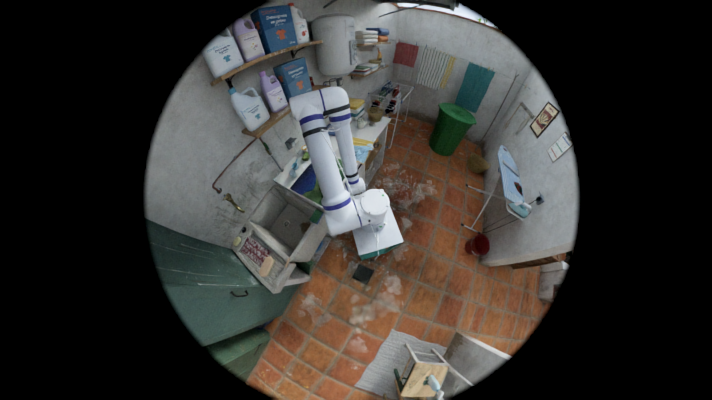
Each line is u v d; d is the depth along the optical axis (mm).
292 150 1218
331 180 633
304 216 1336
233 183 785
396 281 1496
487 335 978
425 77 1738
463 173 2248
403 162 2362
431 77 1686
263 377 761
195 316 281
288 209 1375
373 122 1450
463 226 1778
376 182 2167
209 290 375
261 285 774
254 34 321
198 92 332
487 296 1257
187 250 425
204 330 314
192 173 481
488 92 1663
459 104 1998
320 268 1589
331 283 1501
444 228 1784
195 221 563
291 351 1041
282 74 614
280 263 872
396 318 1279
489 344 897
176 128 311
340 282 1509
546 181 752
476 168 2293
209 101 412
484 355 563
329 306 1366
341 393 765
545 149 785
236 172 779
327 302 1389
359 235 924
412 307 1331
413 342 1109
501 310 1109
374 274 1548
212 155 569
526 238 862
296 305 1352
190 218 525
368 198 734
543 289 985
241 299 596
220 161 636
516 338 805
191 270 355
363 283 1499
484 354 571
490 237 1476
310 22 574
